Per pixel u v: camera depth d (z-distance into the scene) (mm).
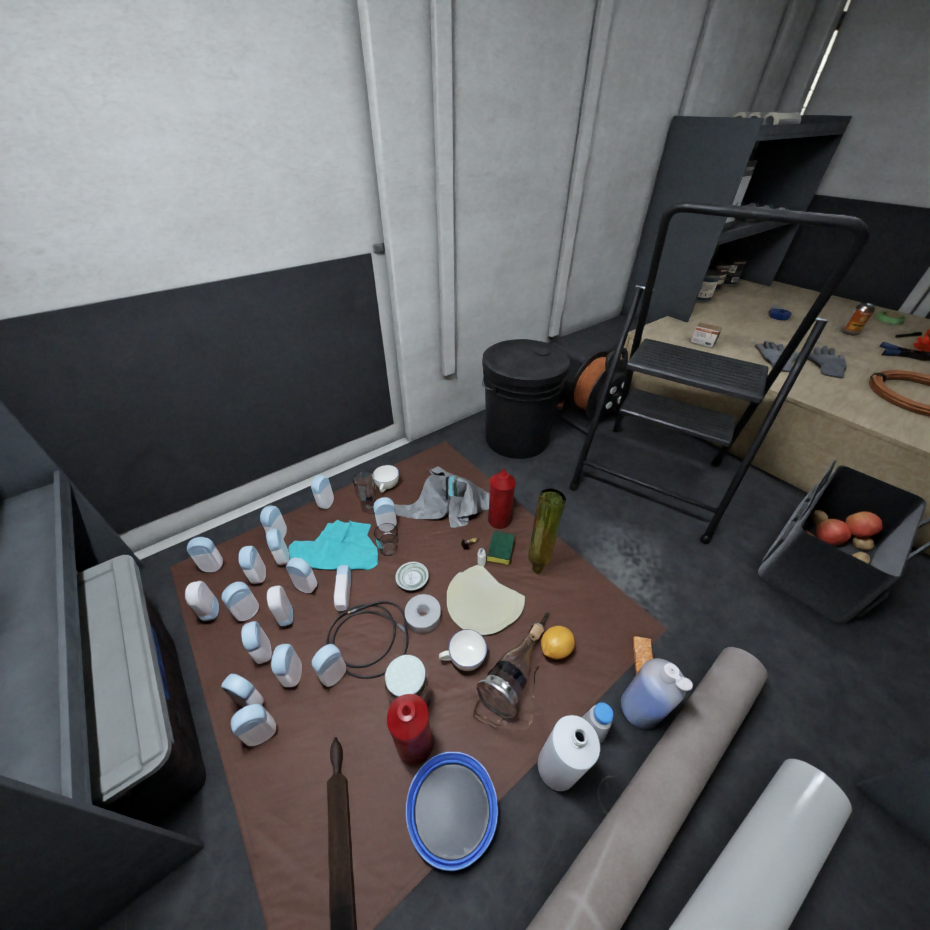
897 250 1965
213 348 1132
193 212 959
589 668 1031
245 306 1125
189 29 810
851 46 1835
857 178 1978
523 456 1633
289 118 974
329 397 1435
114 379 1034
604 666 1035
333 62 969
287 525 1376
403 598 1175
